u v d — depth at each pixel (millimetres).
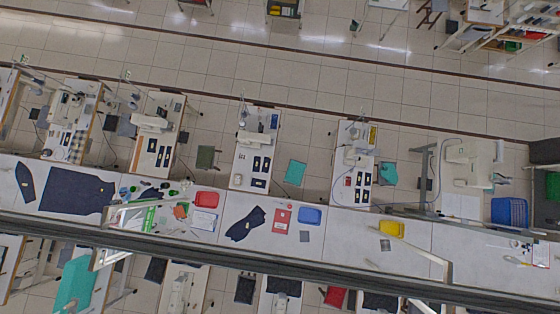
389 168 3275
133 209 1923
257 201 2959
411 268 2856
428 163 3801
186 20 4140
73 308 2460
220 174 3753
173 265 2843
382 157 3810
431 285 1458
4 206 2930
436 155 3270
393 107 3933
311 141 3840
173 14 4156
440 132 3876
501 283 2838
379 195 3721
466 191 2965
